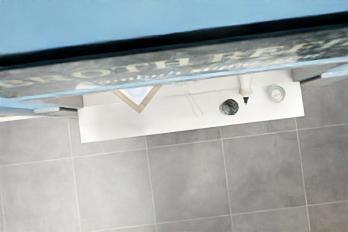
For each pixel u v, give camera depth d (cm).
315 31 50.4
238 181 264.7
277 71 171.1
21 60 56.3
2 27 39.2
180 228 264.6
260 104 170.9
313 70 144.3
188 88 171.6
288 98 170.8
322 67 135.3
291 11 47.2
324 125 264.6
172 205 265.1
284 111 170.7
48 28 41.6
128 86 108.9
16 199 266.9
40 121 267.9
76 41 49.0
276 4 43.3
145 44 55.8
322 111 264.9
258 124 265.4
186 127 171.2
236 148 265.2
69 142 267.2
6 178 267.4
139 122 171.6
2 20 37.0
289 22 53.1
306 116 265.0
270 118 170.7
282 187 264.1
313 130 264.7
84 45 51.7
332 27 50.3
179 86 169.9
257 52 61.5
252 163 264.8
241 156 265.1
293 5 44.6
